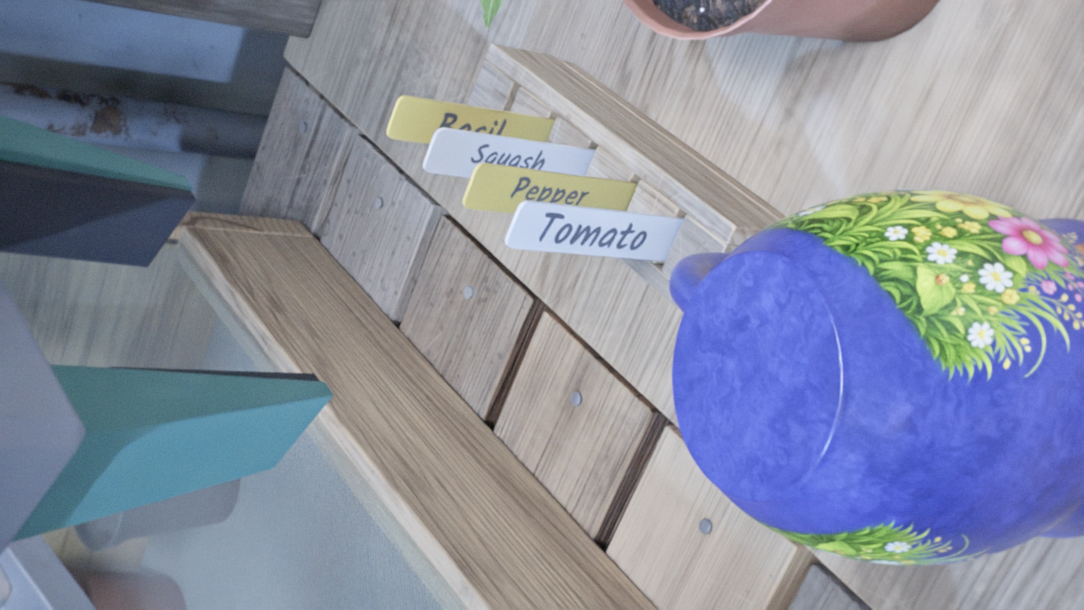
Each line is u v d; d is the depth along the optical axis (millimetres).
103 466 144
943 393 332
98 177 176
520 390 614
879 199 366
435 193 665
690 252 489
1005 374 337
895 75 477
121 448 143
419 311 671
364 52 715
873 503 340
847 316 334
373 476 561
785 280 346
